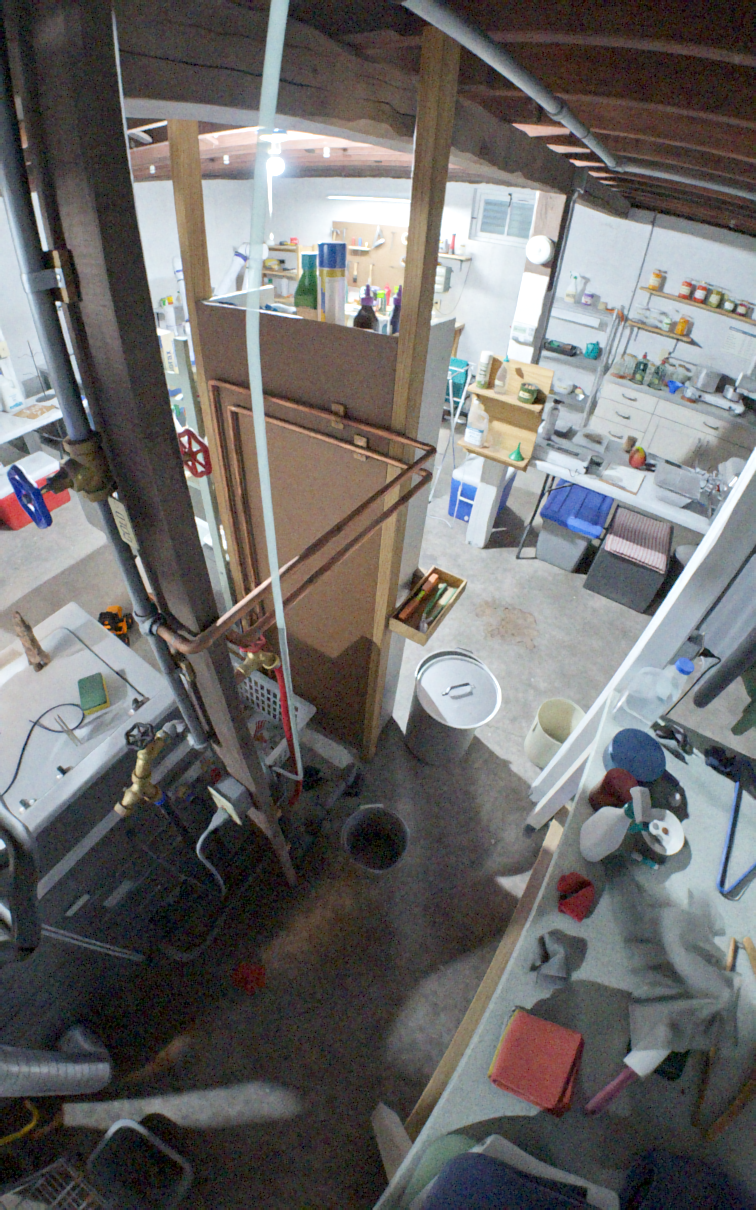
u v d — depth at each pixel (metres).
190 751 1.137
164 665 0.614
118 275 0.289
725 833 0.978
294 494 1.278
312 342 0.958
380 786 1.961
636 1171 0.488
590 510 2.948
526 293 2.113
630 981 0.757
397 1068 1.202
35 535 3.103
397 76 0.688
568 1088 0.578
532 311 2.149
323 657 1.708
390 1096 1.136
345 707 1.843
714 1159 0.489
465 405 4.723
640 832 0.993
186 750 1.120
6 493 2.929
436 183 0.658
